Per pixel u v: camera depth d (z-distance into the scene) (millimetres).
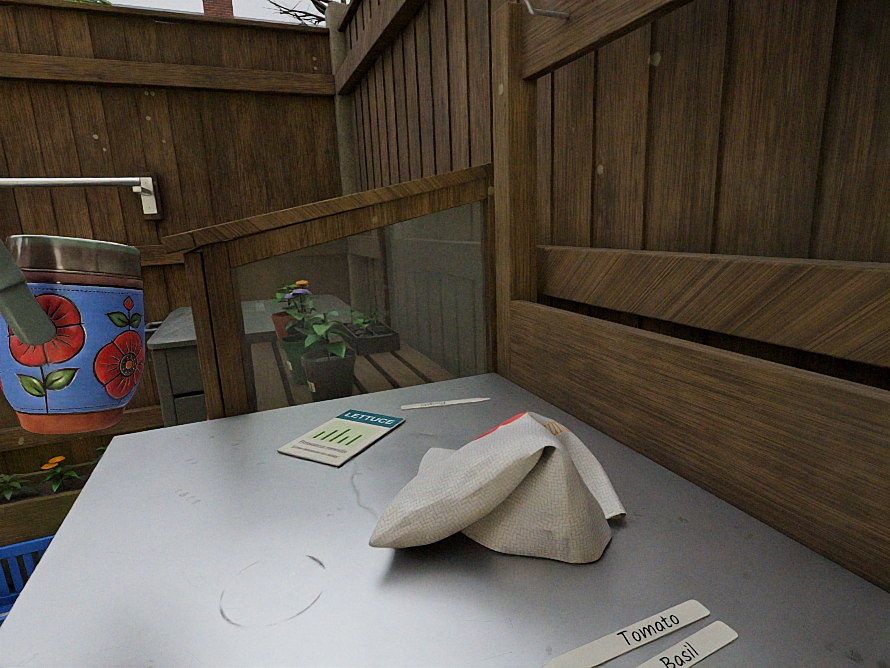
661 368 455
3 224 1623
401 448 526
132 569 354
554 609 302
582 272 646
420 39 1181
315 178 1962
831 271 372
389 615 303
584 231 701
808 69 411
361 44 1487
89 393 324
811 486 342
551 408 619
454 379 747
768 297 419
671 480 442
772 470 367
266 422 611
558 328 600
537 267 743
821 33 399
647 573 329
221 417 672
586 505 334
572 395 590
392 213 707
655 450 475
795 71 421
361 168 1867
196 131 1779
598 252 613
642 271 548
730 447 398
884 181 374
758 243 470
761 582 317
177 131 1760
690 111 521
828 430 327
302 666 270
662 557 344
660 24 546
